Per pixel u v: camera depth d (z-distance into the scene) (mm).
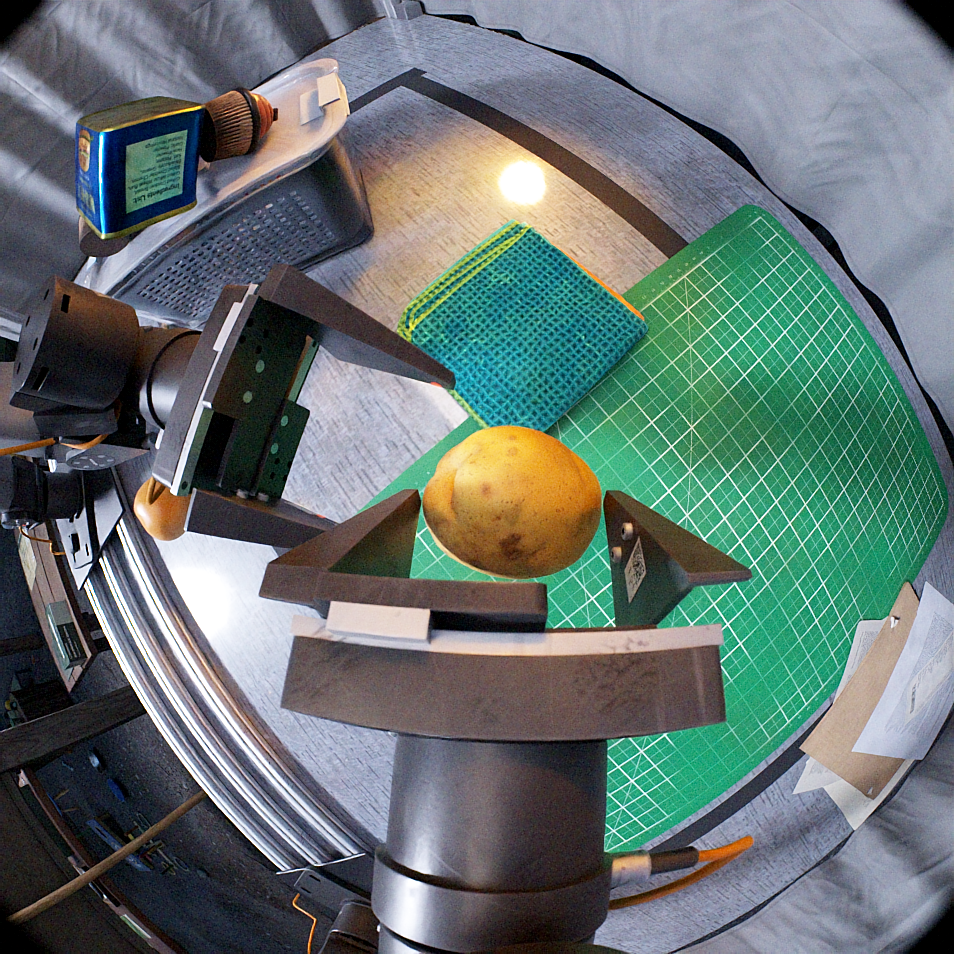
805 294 290
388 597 85
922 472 257
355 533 123
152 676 364
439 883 53
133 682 346
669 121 322
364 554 119
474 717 72
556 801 65
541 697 73
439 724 71
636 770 287
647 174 322
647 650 77
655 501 303
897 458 265
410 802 69
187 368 153
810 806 247
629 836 279
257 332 153
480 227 340
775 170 274
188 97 352
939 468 253
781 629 278
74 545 347
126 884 1388
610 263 322
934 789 143
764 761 269
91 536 351
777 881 234
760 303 298
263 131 208
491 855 56
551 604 309
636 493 306
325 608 90
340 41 410
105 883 298
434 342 320
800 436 287
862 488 272
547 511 162
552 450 174
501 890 51
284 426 195
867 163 168
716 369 302
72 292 110
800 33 99
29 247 316
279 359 178
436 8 373
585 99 337
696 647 75
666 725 66
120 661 350
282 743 335
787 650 275
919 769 200
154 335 176
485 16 344
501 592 84
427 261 344
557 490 165
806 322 290
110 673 1358
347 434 342
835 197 240
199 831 1251
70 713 597
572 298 307
